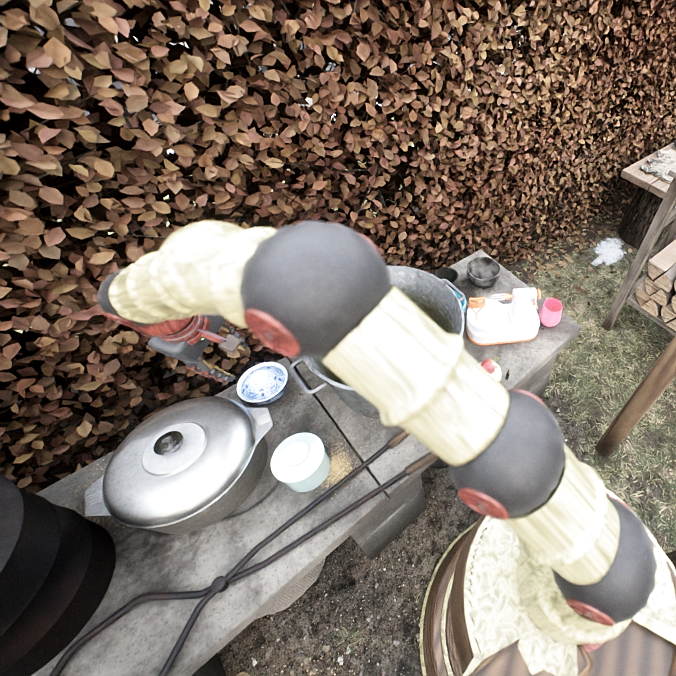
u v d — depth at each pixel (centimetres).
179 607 70.4
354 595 114.1
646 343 192.5
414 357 29.9
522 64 135.1
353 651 106.0
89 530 69.8
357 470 87.8
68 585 62.9
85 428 96.9
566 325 126.8
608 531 39.9
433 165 130.2
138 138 77.0
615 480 145.1
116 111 70.9
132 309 45.5
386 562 120.3
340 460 90.6
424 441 32.4
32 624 58.3
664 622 57.7
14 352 80.1
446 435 31.4
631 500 140.9
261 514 81.6
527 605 54.5
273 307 25.9
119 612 67.7
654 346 191.8
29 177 69.2
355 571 118.0
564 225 228.1
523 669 52.3
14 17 56.1
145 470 71.9
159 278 32.8
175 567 74.2
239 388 93.6
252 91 108.0
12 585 54.7
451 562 107.2
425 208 138.8
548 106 158.4
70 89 65.1
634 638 56.4
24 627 57.3
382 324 29.1
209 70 79.7
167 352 59.7
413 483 106.1
